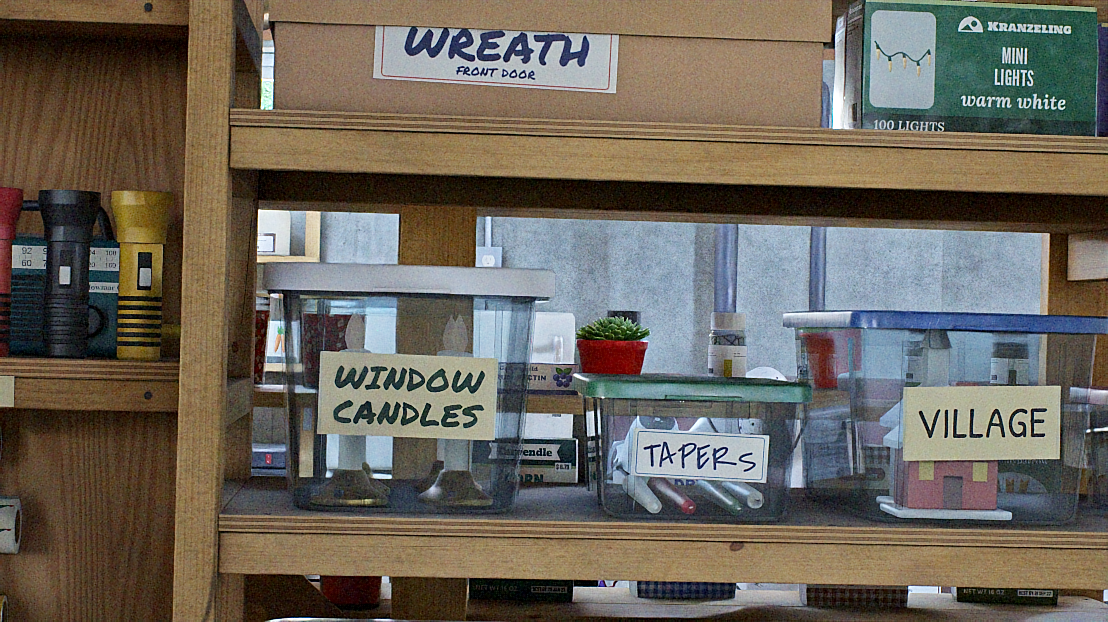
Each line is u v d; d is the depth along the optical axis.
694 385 2.123
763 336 6.446
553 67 2.123
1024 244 6.504
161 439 2.600
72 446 2.592
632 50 2.130
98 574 2.594
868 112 2.188
